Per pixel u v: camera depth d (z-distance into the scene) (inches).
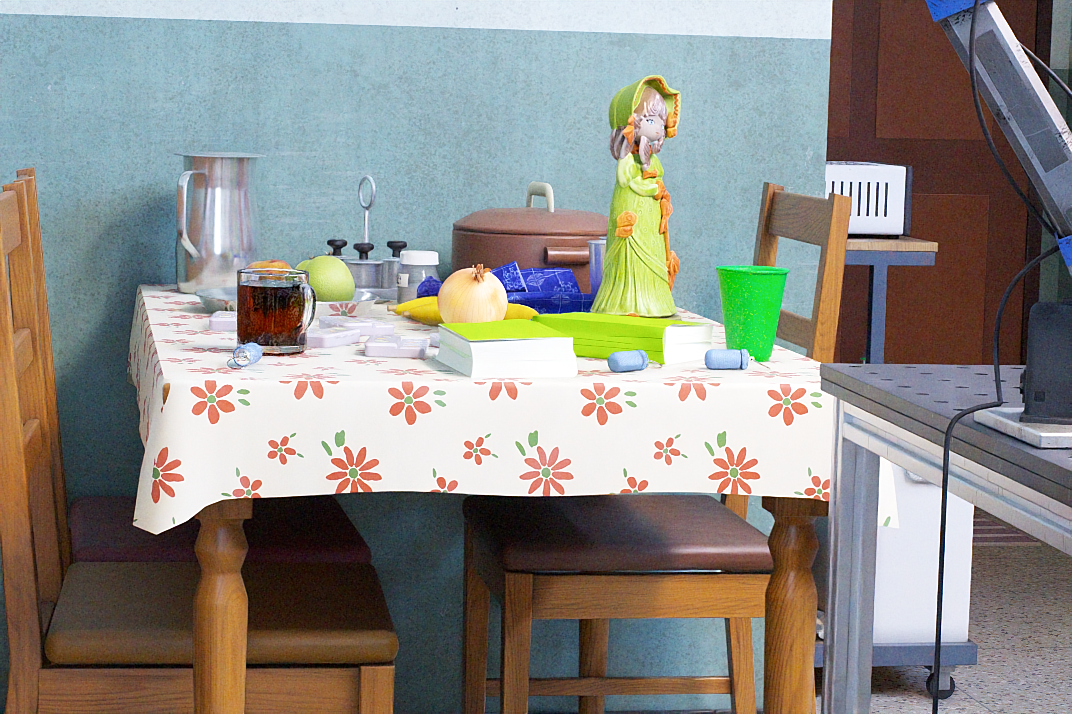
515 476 101.69
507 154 149.16
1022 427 71.03
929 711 172.05
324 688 108.08
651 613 131.09
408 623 151.13
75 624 107.37
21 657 106.37
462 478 101.22
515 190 149.47
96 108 144.68
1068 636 197.50
